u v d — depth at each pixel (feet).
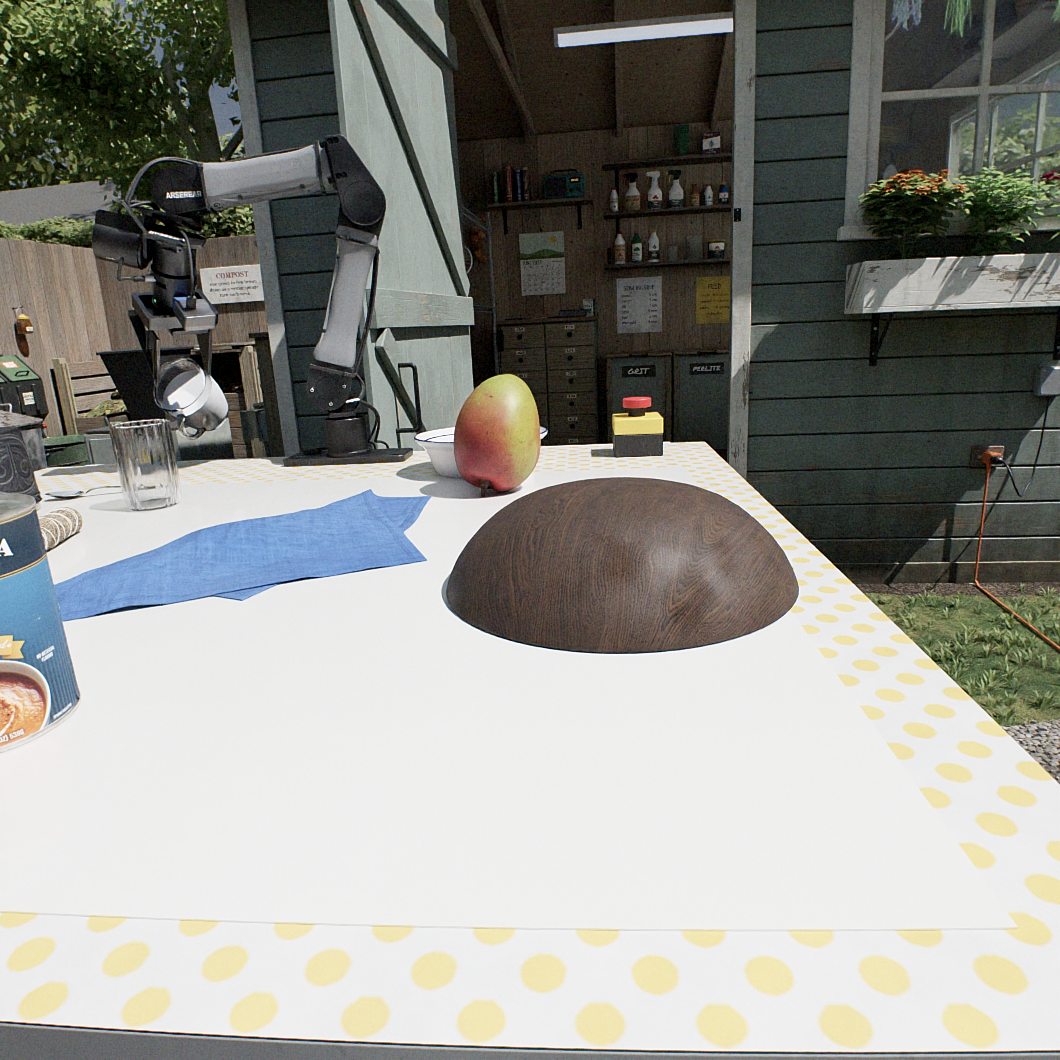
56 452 12.664
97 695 1.319
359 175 3.264
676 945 0.732
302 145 7.940
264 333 9.262
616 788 0.985
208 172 3.172
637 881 0.817
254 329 21.071
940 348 7.714
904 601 7.909
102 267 21.113
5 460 2.755
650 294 16.105
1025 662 6.334
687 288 15.985
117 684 1.360
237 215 23.929
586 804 0.955
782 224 7.579
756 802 0.940
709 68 13.622
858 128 7.205
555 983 0.696
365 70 5.342
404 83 6.124
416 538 2.232
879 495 8.209
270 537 2.099
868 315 7.715
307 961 0.734
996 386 7.746
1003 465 8.011
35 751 1.140
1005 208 6.889
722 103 14.588
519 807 0.956
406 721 1.184
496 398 2.642
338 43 4.912
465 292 7.737
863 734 1.077
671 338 16.311
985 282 6.932
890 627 1.443
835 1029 0.632
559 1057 0.635
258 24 7.655
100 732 1.190
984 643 6.815
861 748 1.043
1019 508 8.057
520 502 1.737
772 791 0.960
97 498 3.085
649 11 12.293
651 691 1.240
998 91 7.044
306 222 8.159
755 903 0.776
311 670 1.382
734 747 1.064
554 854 0.867
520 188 15.318
